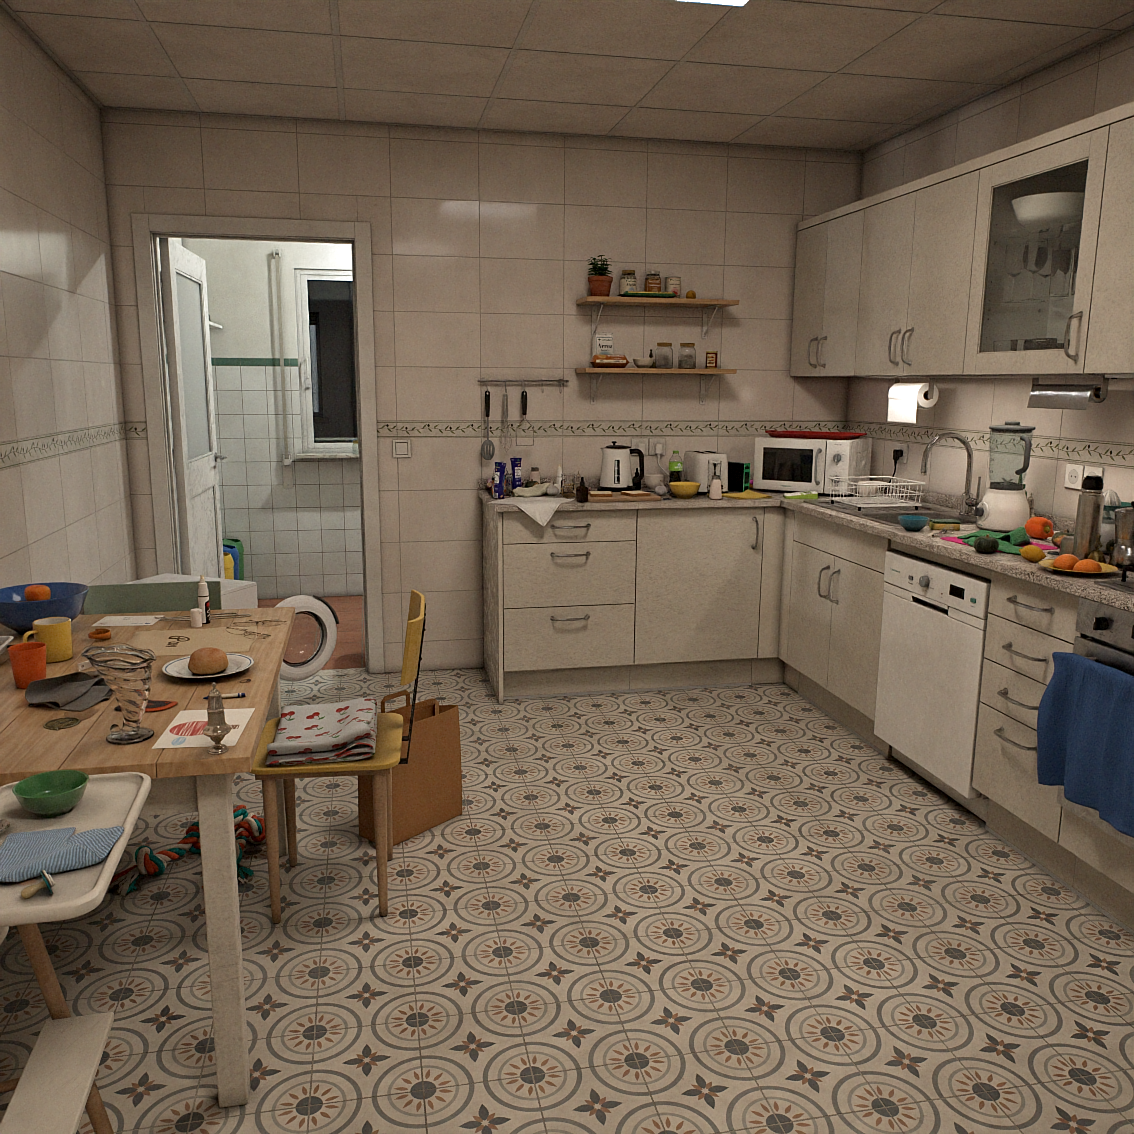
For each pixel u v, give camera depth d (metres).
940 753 3.249
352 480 6.327
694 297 4.602
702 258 4.701
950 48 3.291
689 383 4.806
